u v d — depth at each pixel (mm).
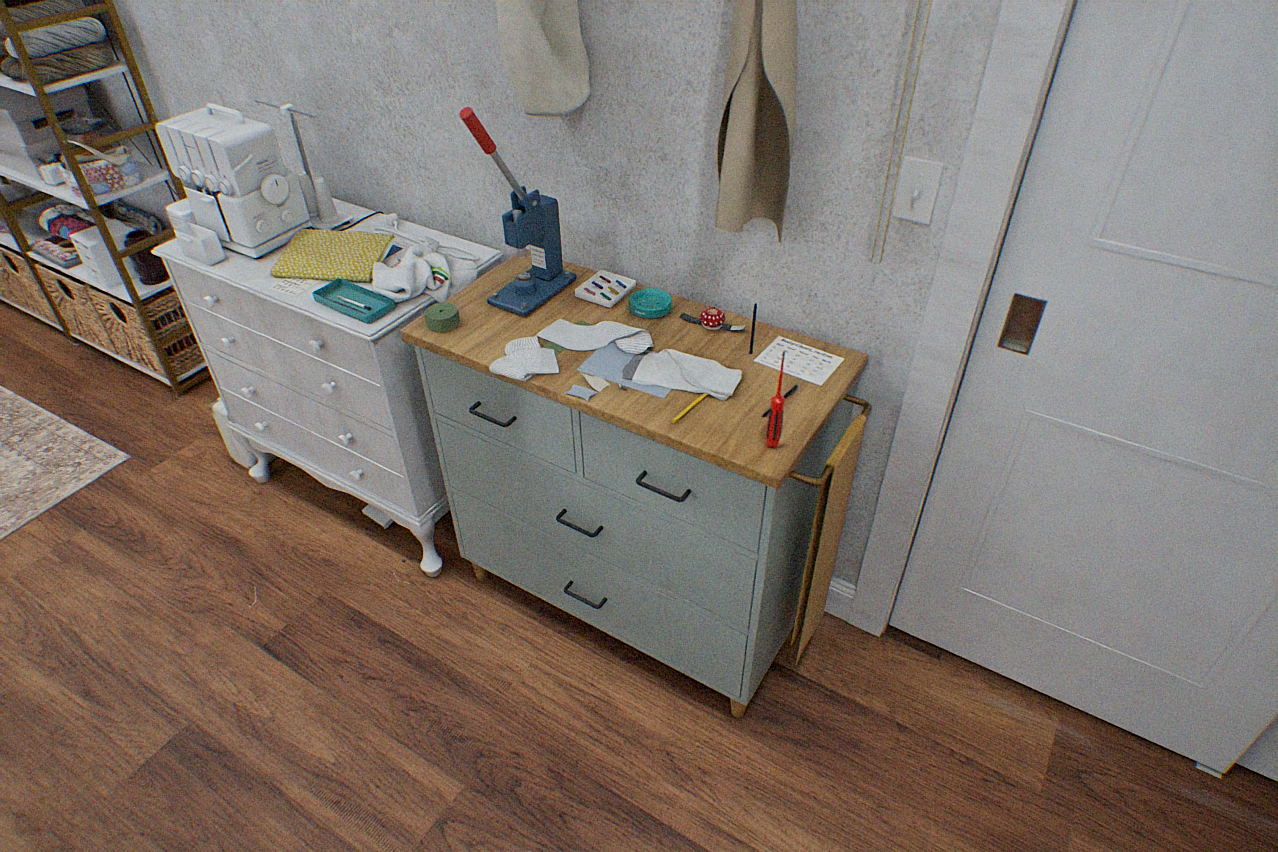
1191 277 1348
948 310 1562
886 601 2088
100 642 2190
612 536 1824
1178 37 1186
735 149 1500
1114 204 1349
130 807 1849
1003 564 1879
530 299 1850
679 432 1516
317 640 2188
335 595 2303
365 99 2122
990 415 1686
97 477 2679
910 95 1403
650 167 1768
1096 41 1241
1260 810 1819
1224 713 1781
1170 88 1224
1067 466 1656
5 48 2337
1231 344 1371
